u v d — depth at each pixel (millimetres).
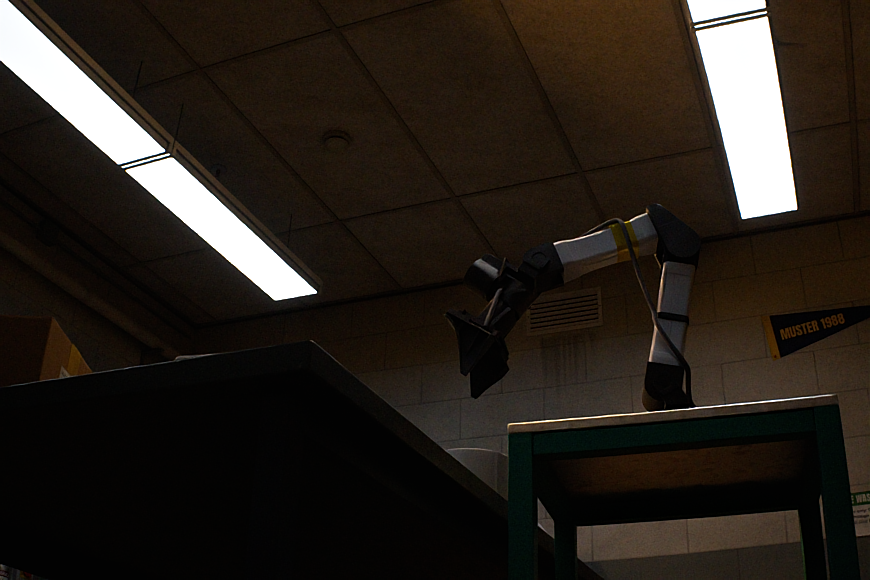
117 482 1539
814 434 1290
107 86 3300
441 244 4942
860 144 4056
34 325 1420
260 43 3631
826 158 4162
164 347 5359
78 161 4343
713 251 4776
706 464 1518
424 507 1455
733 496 1654
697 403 4466
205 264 5186
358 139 4169
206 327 5853
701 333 4612
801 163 4206
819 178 4302
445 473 1435
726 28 2931
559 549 1698
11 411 1260
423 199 4575
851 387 4205
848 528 1203
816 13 3367
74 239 4954
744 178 3656
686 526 4234
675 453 1470
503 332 1660
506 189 4474
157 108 3991
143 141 3547
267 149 4244
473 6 3435
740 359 4477
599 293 4912
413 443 1339
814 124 3952
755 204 3814
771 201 3789
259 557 1045
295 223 4792
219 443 1336
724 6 2846
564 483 1618
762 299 4563
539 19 3483
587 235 1717
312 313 5577
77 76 3210
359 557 1961
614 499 1702
